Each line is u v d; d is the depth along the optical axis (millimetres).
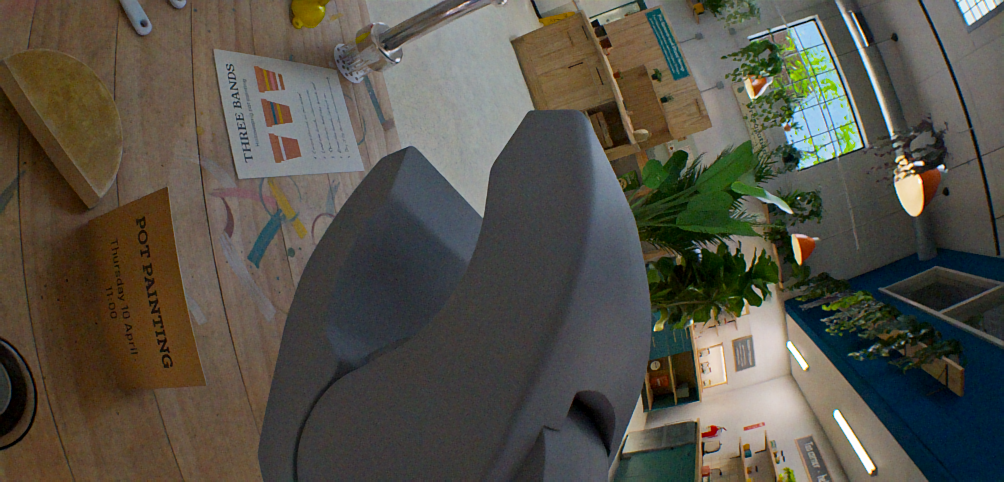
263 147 478
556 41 4546
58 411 225
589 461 98
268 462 97
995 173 2256
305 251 491
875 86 4110
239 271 410
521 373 78
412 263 145
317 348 110
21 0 258
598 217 97
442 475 74
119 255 280
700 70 6040
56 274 258
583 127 115
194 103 414
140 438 272
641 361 126
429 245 150
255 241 437
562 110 123
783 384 4967
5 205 233
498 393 78
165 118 380
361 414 91
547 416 81
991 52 1912
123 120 340
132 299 273
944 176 2033
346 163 592
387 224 137
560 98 4539
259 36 516
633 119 4651
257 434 363
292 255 473
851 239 4741
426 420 82
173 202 368
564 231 91
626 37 4656
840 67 4774
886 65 4168
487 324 88
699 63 6041
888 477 1608
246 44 494
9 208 236
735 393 5504
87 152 279
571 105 4481
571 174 102
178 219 369
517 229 98
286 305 446
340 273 123
